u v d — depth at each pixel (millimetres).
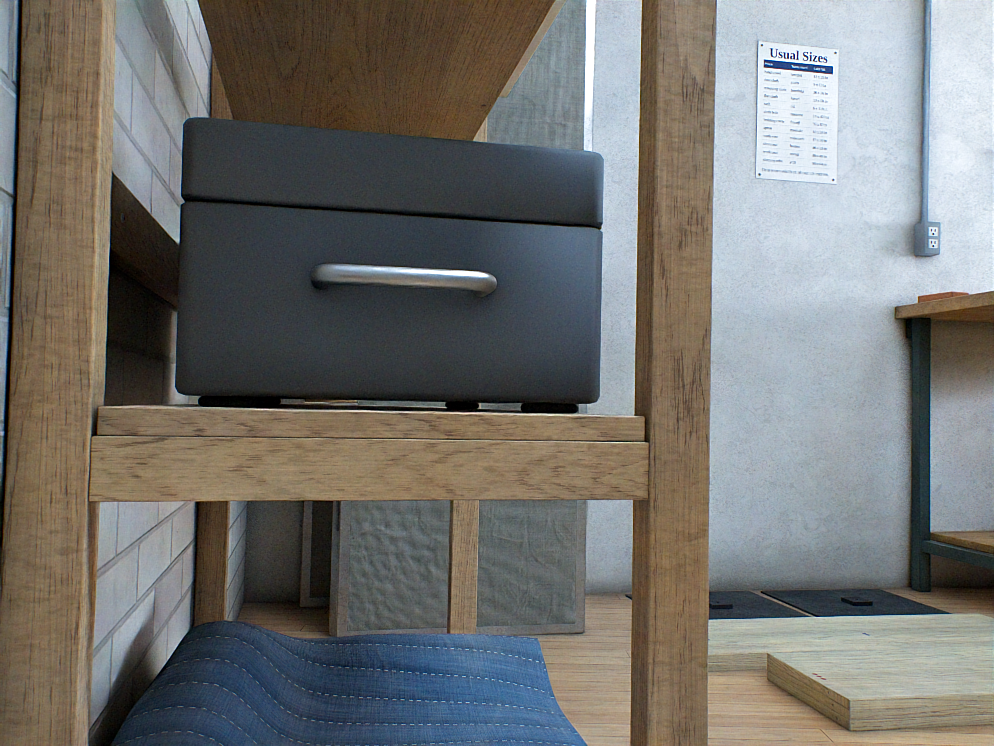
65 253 521
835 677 1634
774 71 2724
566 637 2063
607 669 1821
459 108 1181
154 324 964
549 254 666
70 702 514
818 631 2040
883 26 2810
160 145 974
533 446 578
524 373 659
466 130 1274
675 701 591
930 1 2825
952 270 2836
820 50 2758
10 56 510
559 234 668
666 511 594
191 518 1299
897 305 2791
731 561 2648
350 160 637
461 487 568
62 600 515
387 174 642
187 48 1149
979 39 2881
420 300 644
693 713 594
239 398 631
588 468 586
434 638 1048
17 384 513
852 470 2741
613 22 2621
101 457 523
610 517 2573
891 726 1526
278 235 625
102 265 539
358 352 634
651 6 617
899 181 2806
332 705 905
